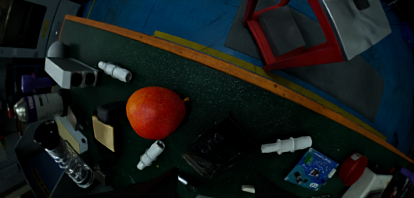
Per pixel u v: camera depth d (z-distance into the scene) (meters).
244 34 0.930
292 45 0.662
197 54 0.201
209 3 0.945
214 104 0.203
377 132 0.788
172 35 0.997
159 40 0.207
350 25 0.180
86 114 0.244
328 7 0.185
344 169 0.165
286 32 0.661
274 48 0.713
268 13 0.665
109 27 0.218
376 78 0.767
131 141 0.229
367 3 0.153
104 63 0.207
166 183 0.059
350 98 0.842
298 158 0.193
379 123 0.780
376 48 0.742
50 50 0.184
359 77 0.812
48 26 0.691
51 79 0.212
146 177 0.233
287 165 0.196
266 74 0.936
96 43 0.225
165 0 0.983
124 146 0.233
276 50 0.697
